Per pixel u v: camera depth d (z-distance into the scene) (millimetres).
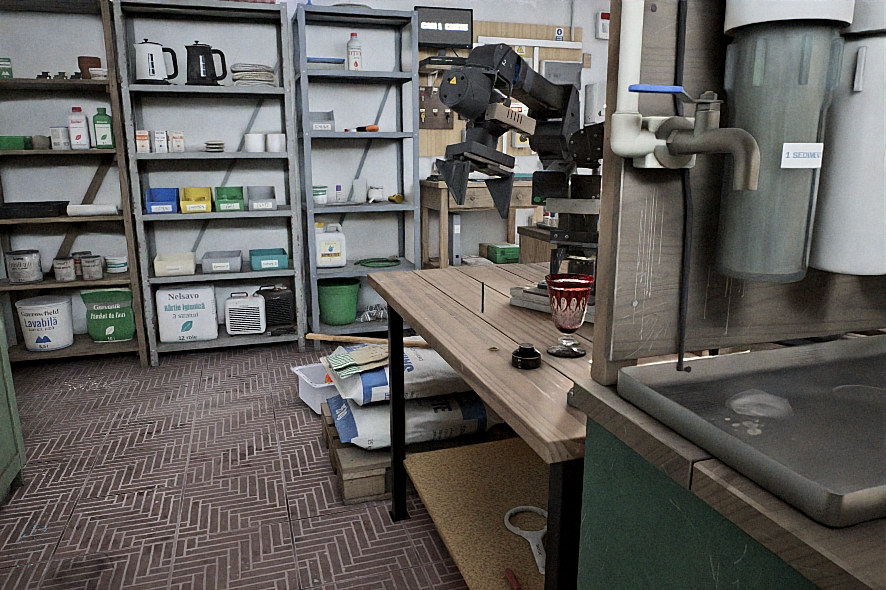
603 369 710
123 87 3122
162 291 3460
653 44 622
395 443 1961
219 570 1771
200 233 3754
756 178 529
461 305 1515
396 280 1795
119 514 2043
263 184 3816
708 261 700
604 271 693
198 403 2955
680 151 602
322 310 3835
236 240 3838
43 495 2153
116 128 3152
